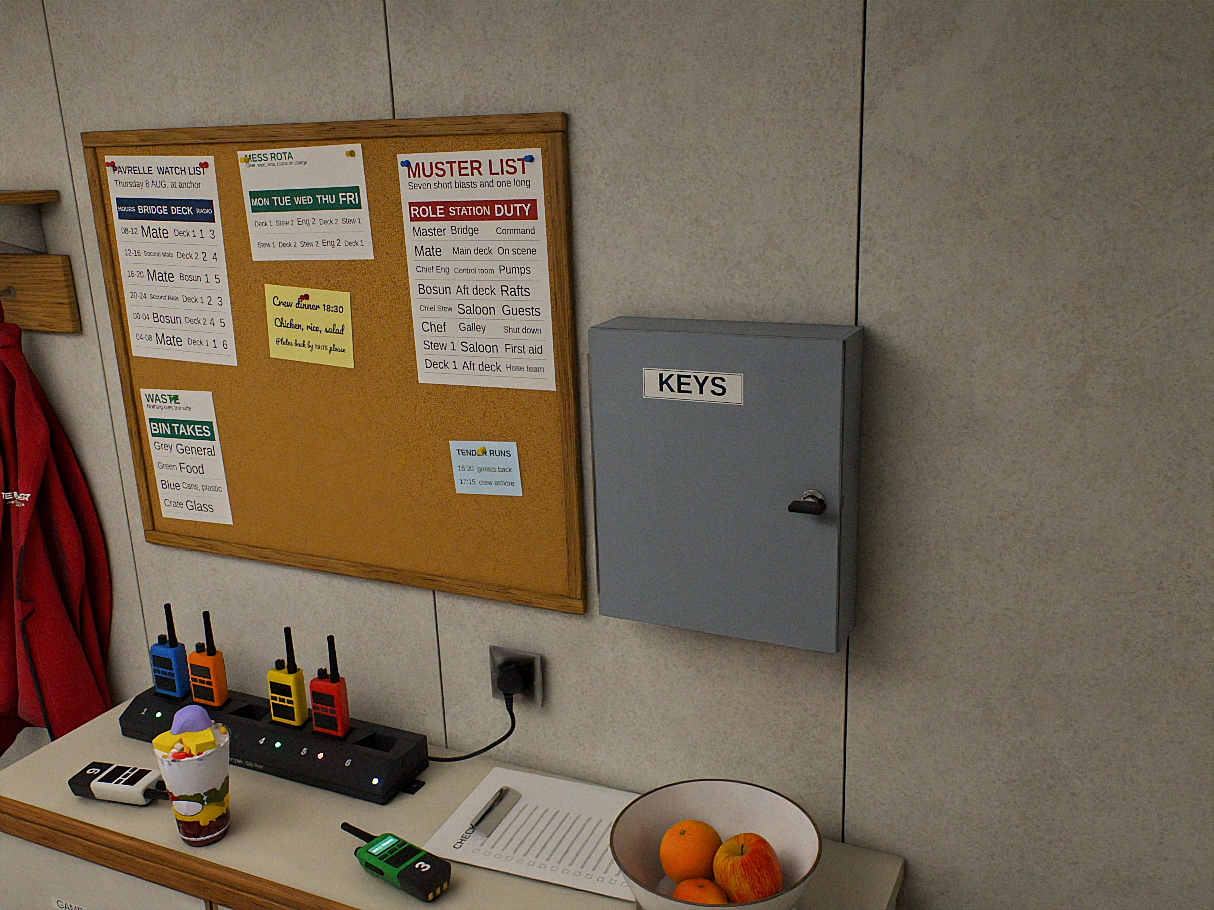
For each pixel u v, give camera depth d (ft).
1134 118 3.543
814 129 3.975
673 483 4.256
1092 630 4.018
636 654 4.892
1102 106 3.573
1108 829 4.185
